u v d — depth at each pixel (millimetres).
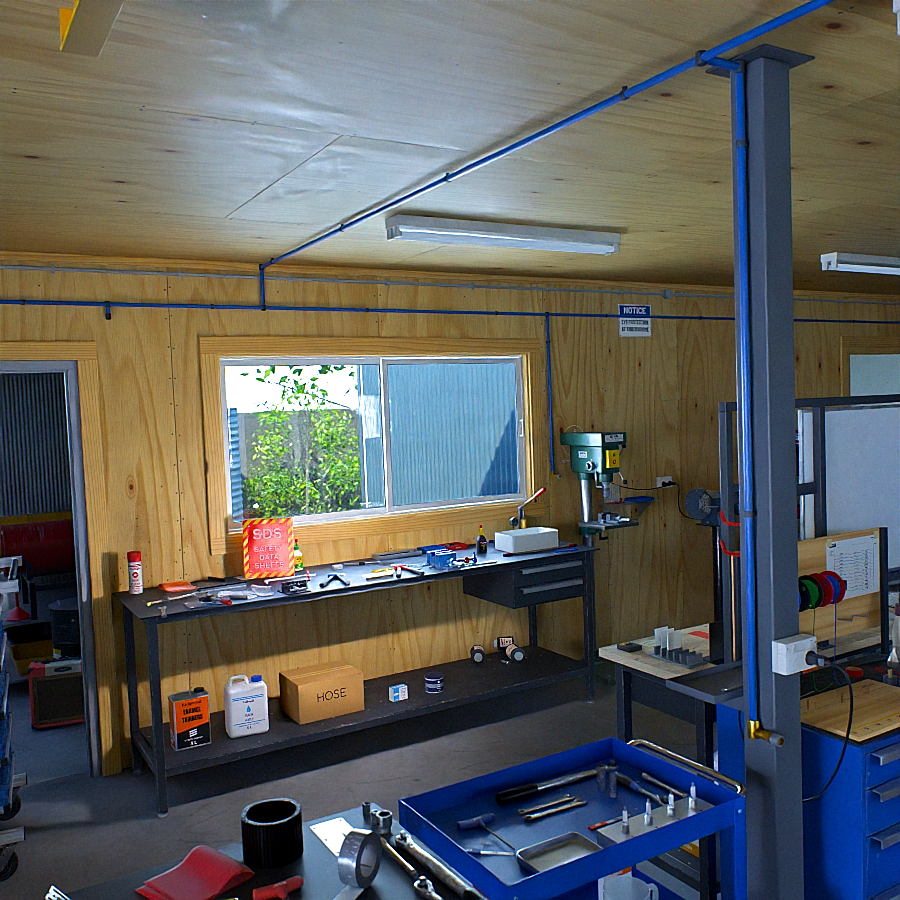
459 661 5377
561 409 5832
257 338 4740
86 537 4342
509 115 2459
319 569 4814
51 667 5083
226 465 4764
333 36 1892
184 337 4561
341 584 4379
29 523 5952
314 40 1909
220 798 4096
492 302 5530
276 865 1720
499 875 1842
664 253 4943
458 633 5466
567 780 2252
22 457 6810
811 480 3033
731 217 4006
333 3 1739
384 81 2166
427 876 1670
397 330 5193
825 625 2857
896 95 2419
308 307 4876
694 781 2164
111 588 4409
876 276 6333
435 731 4831
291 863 1736
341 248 4398
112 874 3452
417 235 3727
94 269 4311
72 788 4271
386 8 1769
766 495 2140
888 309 7630
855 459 3154
